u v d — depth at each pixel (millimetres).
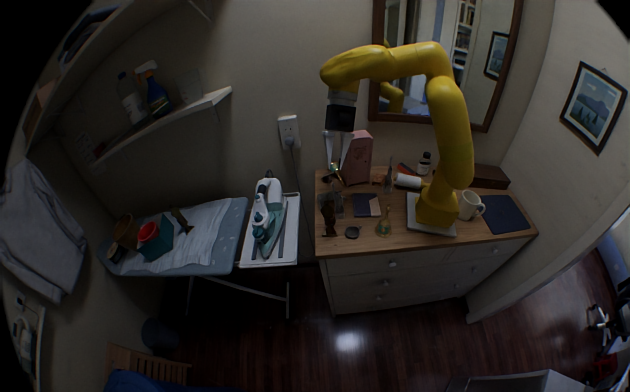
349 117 441
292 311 1389
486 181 783
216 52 388
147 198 807
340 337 1286
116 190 684
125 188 701
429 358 1176
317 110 647
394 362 1177
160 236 580
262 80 518
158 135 560
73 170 402
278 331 1301
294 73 519
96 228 661
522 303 1334
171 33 257
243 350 1204
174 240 682
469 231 670
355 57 313
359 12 357
